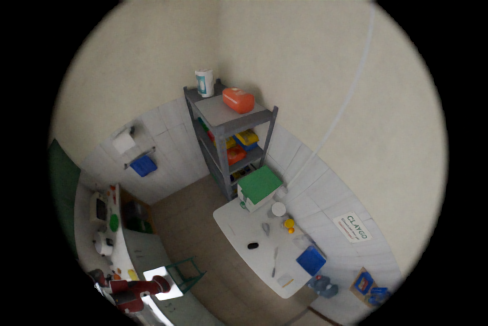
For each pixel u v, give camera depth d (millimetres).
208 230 1444
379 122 202
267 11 245
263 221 973
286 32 288
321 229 673
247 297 763
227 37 560
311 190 646
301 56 326
